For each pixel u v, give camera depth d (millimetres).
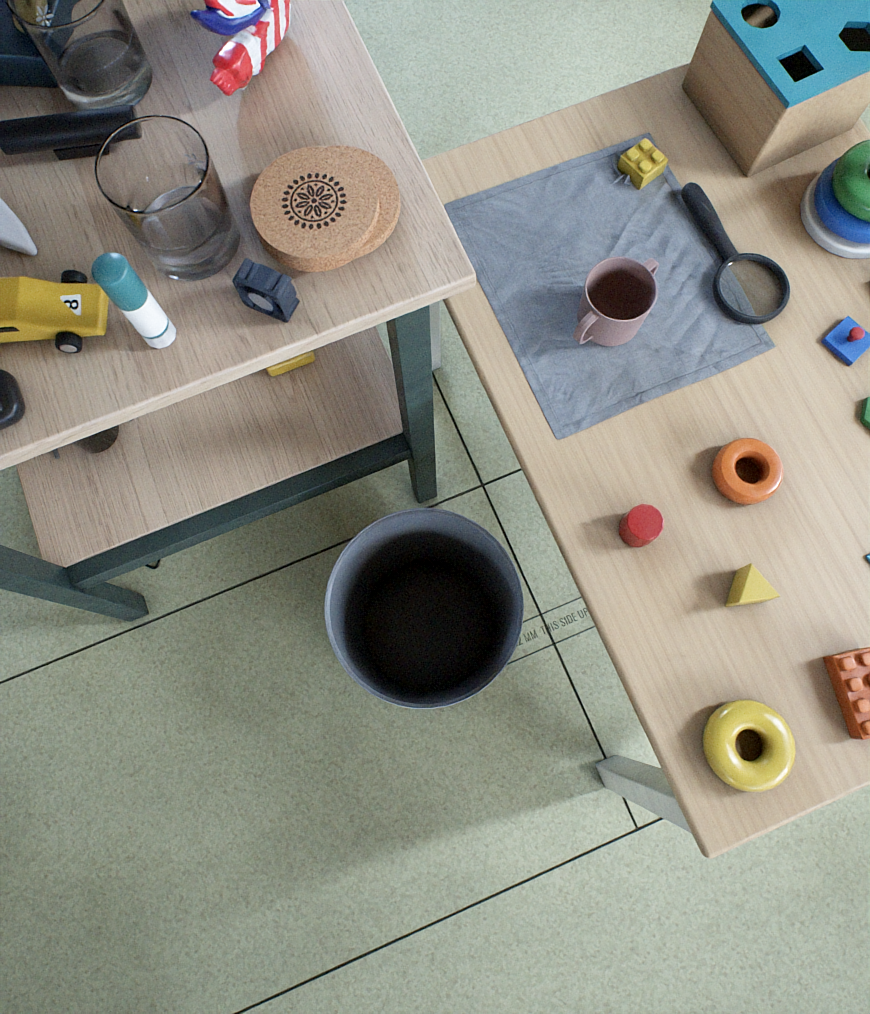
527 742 1222
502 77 1556
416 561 1274
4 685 1260
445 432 1360
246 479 1051
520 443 826
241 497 1050
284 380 1088
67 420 585
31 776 1222
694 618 774
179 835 1195
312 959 1147
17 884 1181
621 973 1135
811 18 820
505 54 1571
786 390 836
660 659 764
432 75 1560
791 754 714
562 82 1550
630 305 859
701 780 734
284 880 1176
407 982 1137
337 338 615
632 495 809
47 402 589
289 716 1239
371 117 651
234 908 1167
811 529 796
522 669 1251
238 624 1279
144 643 1273
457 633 1264
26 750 1232
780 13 823
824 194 853
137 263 619
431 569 1293
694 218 885
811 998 1122
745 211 895
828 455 816
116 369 595
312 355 1074
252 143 647
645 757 1213
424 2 1609
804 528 796
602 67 1558
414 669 1251
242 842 1191
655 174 898
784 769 710
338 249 585
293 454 1059
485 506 1324
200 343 599
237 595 1291
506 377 846
